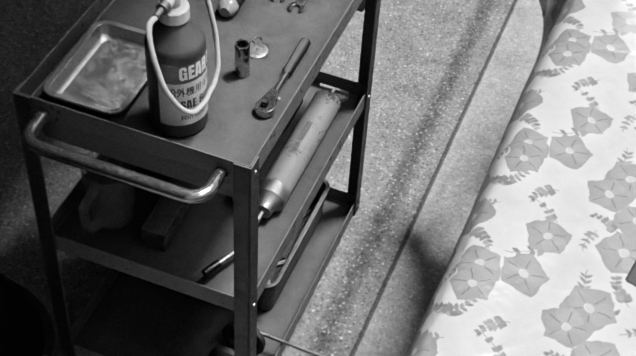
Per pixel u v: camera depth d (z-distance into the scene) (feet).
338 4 6.827
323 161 7.438
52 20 10.501
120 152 6.195
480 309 5.179
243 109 6.182
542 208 5.625
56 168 9.271
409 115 9.892
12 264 8.593
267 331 7.818
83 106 6.033
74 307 8.356
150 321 7.827
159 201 6.939
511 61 10.434
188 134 5.995
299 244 7.923
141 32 6.442
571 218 5.605
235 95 6.253
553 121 6.032
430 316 5.220
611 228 5.574
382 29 10.651
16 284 7.374
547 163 5.826
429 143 9.673
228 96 6.245
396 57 10.395
